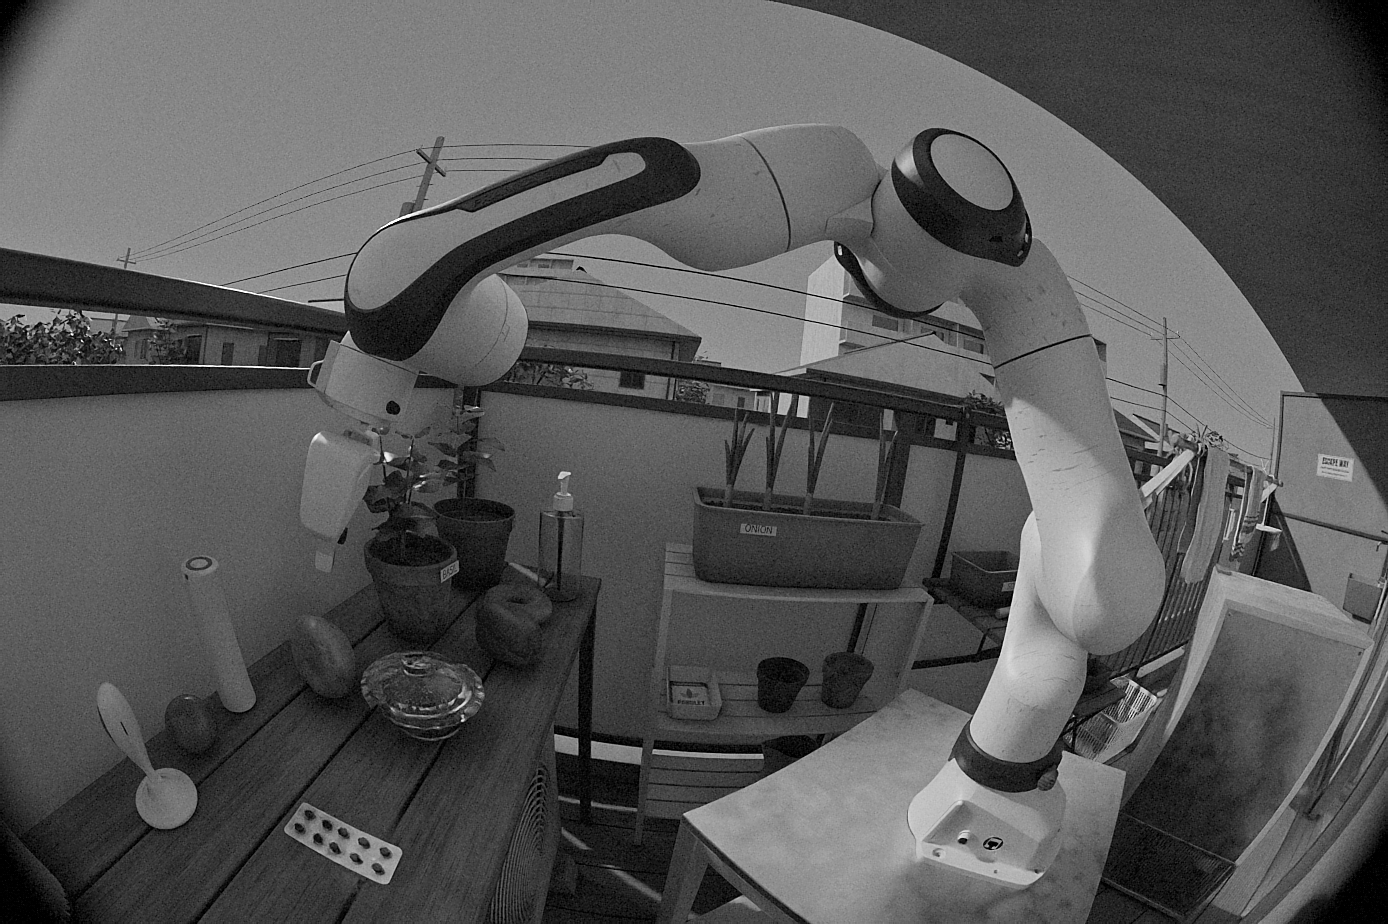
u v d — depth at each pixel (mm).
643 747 1018
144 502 174
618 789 1024
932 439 1005
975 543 1046
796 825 357
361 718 305
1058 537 262
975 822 263
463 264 237
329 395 309
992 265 281
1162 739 409
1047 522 278
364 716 310
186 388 228
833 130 299
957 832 273
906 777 421
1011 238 242
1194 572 703
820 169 294
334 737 259
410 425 775
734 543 767
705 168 277
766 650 1049
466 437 623
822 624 1048
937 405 978
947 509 996
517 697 433
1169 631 1166
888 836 320
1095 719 918
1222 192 658
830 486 1017
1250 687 237
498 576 706
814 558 779
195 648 215
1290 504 936
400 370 341
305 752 220
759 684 865
